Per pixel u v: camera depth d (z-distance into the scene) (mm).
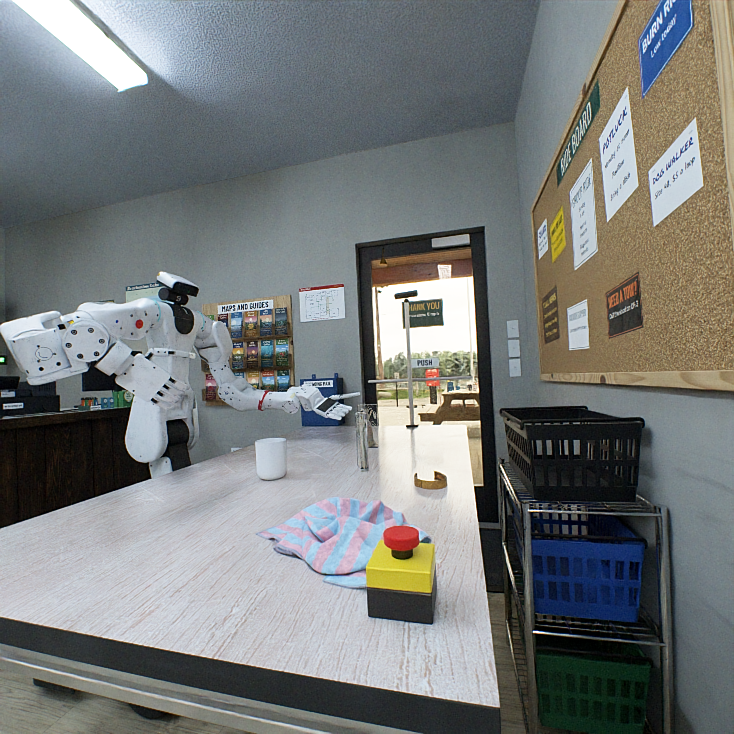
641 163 867
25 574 509
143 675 359
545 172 1780
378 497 791
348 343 2774
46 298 3551
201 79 2035
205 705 354
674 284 765
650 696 961
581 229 1298
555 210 1608
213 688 339
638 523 1003
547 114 1681
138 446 1315
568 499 953
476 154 2554
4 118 2227
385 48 1896
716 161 620
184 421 1466
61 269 3505
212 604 425
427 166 2638
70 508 797
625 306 992
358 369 2752
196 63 1930
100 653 373
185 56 1883
